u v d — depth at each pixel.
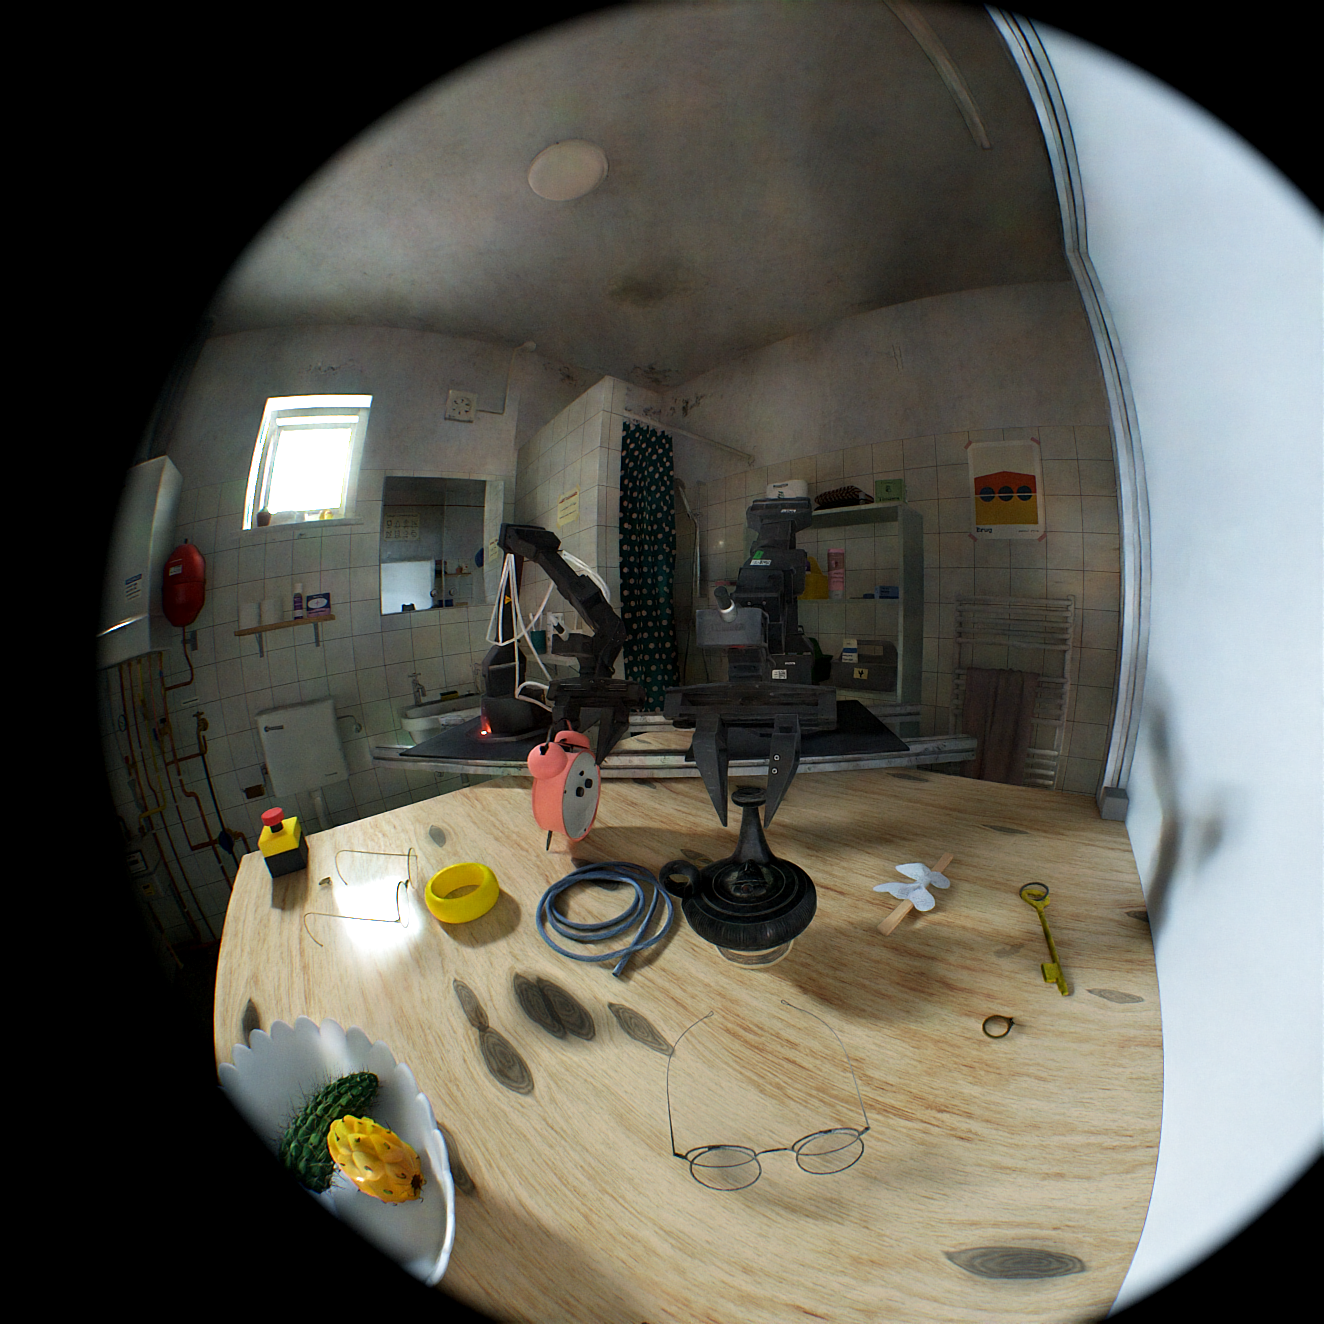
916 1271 0.051
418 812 0.479
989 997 0.244
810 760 0.718
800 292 1.420
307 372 0.576
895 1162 0.126
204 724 0.452
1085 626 1.376
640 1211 0.087
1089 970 0.243
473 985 0.222
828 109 0.395
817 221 0.949
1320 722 0.093
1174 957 0.194
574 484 1.365
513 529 0.627
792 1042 0.222
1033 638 1.501
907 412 1.593
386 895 0.287
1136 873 0.350
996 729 1.505
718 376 2.108
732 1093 0.179
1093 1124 0.113
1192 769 0.263
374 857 0.342
